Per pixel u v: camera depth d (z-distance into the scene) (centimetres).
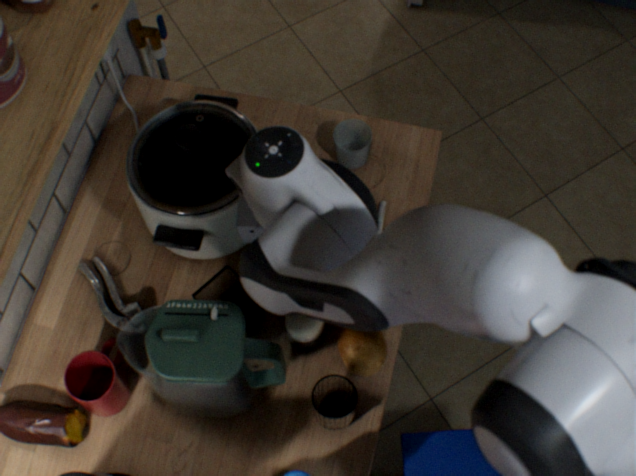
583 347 58.8
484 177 242.3
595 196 238.6
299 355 125.3
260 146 89.1
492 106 254.0
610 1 271.6
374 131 143.6
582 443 57.2
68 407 118.4
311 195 88.7
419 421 209.6
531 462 56.9
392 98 256.1
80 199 138.8
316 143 142.7
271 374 115.4
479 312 61.7
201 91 148.5
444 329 221.0
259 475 117.0
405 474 122.0
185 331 99.2
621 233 232.8
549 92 256.3
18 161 80.1
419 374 215.4
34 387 123.6
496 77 259.2
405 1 274.8
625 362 58.1
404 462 122.9
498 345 218.5
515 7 273.0
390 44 266.1
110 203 138.3
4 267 76.1
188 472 117.4
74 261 133.4
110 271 132.4
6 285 120.3
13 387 123.6
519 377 59.8
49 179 127.9
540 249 61.7
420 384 214.3
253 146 89.3
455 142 248.1
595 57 262.8
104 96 142.5
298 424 120.4
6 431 115.7
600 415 57.2
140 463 118.0
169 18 273.8
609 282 62.0
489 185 241.1
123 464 118.0
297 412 121.2
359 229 90.3
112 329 127.8
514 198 238.9
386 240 72.7
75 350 126.3
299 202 91.6
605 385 57.5
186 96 148.1
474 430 62.4
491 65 261.5
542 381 58.4
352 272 74.8
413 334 220.6
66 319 128.7
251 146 89.4
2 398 122.8
